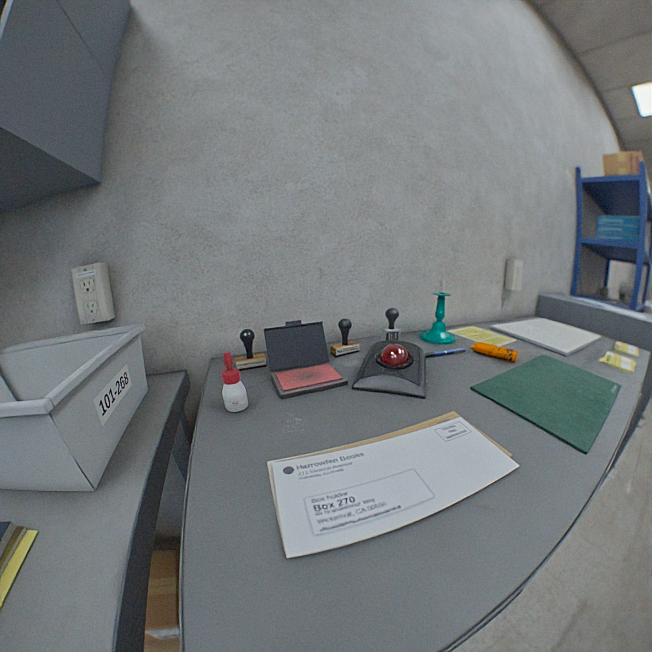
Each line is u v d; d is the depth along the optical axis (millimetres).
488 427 276
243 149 407
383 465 228
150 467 228
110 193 329
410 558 136
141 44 218
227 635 79
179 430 454
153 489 215
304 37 338
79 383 179
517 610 447
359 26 357
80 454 166
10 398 250
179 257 431
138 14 174
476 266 729
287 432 287
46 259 302
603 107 944
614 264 1572
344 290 587
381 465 228
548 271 941
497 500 172
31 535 92
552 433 238
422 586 113
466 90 520
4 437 110
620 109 871
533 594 481
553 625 339
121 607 81
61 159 183
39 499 131
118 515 156
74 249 329
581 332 646
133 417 315
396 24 376
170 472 549
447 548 139
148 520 178
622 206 967
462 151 586
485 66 506
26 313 304
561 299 831
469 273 725
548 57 583
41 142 134
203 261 453
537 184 759
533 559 110
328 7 310
